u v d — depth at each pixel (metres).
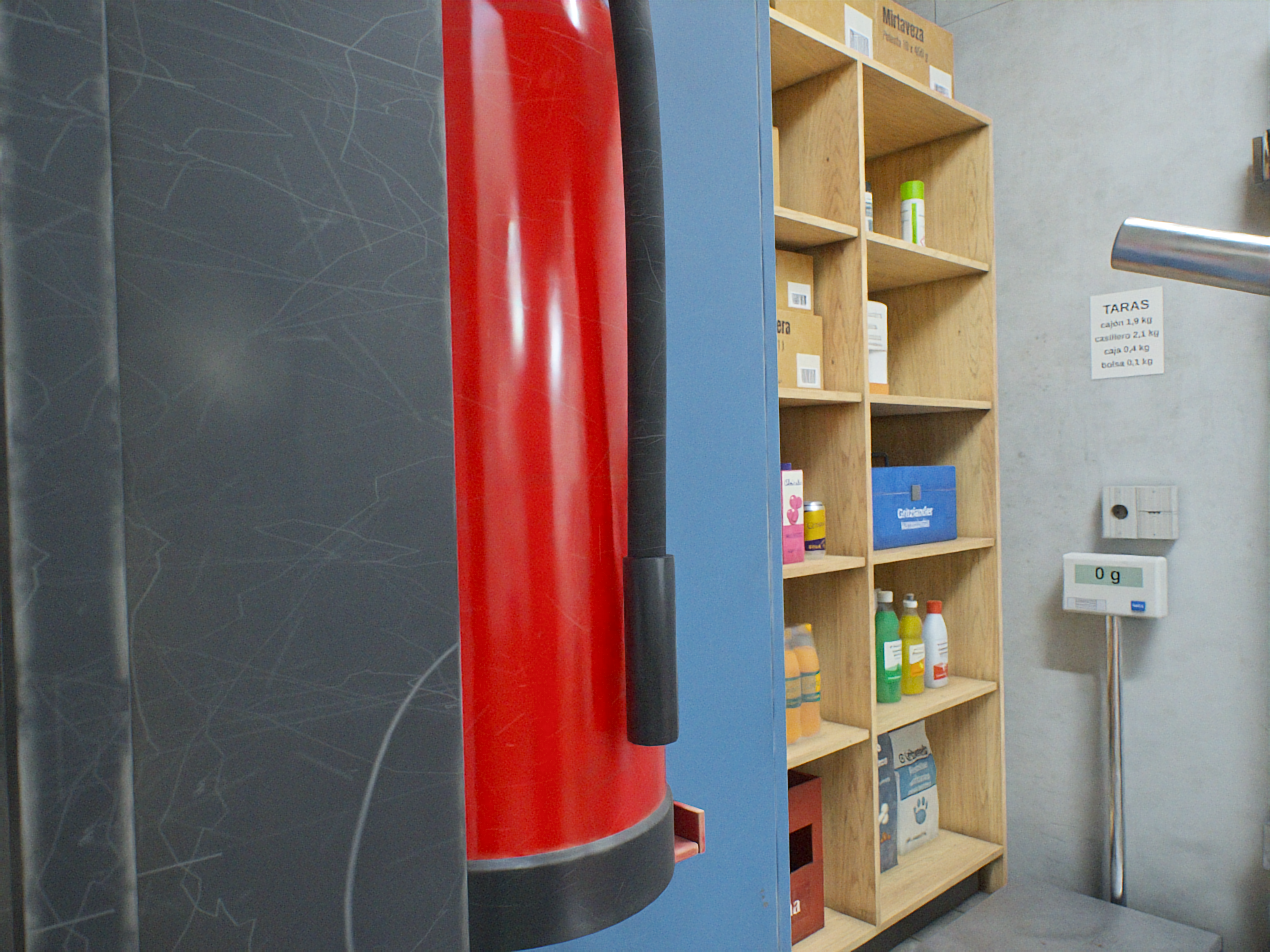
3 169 0.162
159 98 0.191
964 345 2.474
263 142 0.205
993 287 2.418
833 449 2.075
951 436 2.508
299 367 0.210
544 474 0.347
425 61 0.233
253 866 0.203
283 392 0.208
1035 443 2.405
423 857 0.231
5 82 0.162
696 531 0.672
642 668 0.351
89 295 0.171
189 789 0.194
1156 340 2.192
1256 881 2.081
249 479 0.203
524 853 0.346
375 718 0.222
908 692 2.316
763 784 0.722
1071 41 2.310
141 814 0.188
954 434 2.502
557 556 0.349
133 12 0.187
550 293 0.348
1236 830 2.106
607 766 0.362
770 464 0.733
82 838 0.170
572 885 0.350
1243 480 2.075
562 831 0.351
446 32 0.338
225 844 0.199
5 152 0.162
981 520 2.454
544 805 0.348
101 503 0.172
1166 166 2.167
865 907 2.052
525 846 0.346
